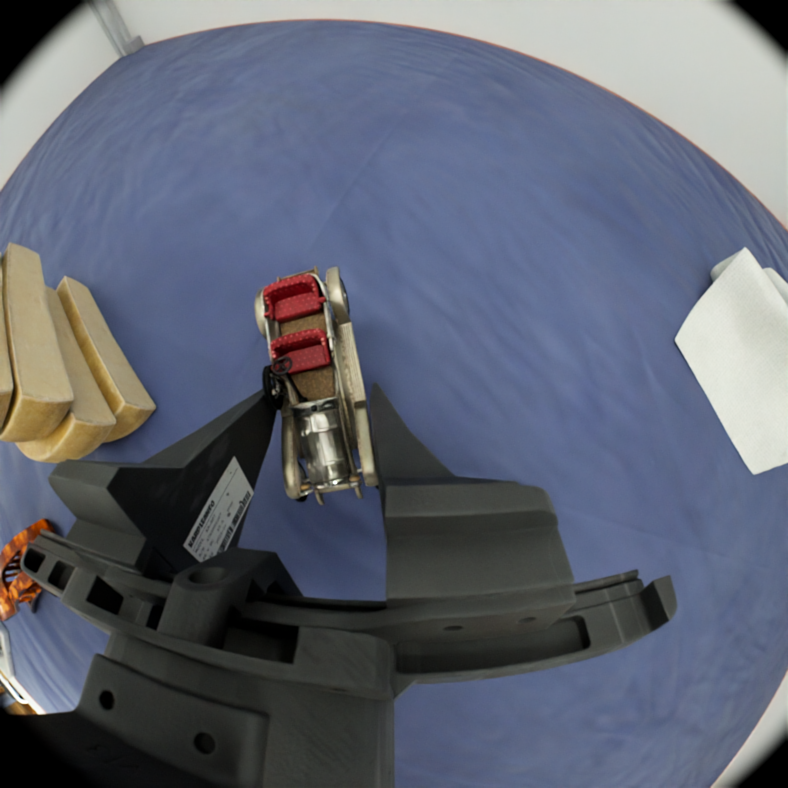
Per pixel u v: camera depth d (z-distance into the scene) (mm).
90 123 212
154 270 177
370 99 209
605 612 53
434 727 138
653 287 189
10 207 190
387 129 202
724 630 149
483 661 51
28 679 106
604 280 187
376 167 194
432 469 76
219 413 165
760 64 91
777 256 215
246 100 208
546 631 55
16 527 139
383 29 239
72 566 53
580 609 55
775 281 160
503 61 232
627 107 232
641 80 203
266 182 190
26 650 115
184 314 173
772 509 167
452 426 169
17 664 107
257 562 52
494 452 167
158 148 198
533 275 185
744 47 88
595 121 220
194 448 81
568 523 162
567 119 217
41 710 100
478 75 222
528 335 178
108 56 229
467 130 205
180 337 170
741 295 160
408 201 190
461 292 181
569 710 141
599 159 209
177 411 163
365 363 172
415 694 143
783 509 167
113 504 50
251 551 58
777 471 173
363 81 214
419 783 127
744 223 216
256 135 199
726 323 176
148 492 60
